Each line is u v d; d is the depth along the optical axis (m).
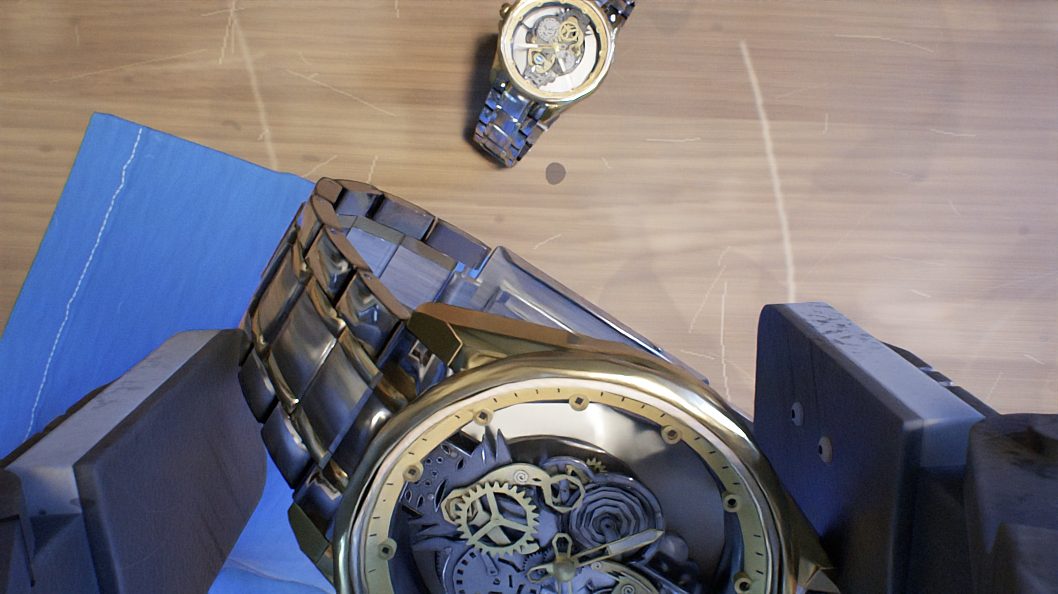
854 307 0.354
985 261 0.354
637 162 0.353
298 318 0.084
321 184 0.099
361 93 0.351
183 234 0.348
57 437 0.065
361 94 0.351
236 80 0.351
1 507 0.052
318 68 0.351
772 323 0.094
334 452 0.076
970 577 0.057
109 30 0.350
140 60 0.350
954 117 0.353
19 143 0.351
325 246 0.084
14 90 0.350
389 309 0.076
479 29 0.351
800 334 0.085
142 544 0.067
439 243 0.117
